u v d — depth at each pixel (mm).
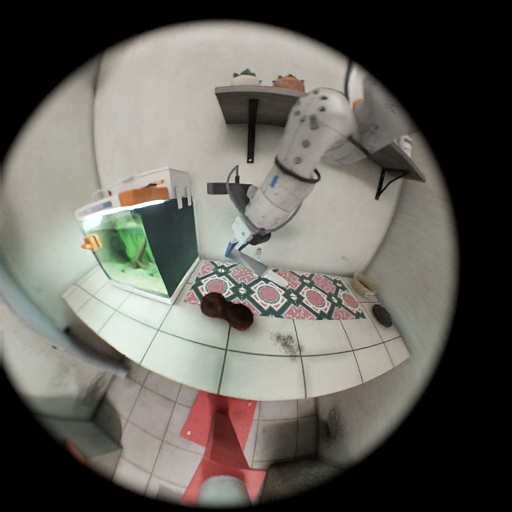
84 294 333
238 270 499
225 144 295
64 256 319
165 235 278
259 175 336
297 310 321
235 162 327
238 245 513
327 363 178
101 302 319
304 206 355
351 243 366
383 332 173
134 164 366
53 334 191
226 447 121
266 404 482
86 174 329
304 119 53
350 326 240
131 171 386
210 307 302
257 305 347
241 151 301
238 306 303
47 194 169
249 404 487
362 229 315
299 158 85
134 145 313
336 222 346
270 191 139
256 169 327
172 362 210
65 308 315
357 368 136
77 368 286
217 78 139
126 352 208
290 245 457
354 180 234
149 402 455
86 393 262
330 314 291
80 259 413
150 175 254
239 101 141
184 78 137
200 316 318
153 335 259
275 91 92
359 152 51
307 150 73
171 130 278
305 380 162
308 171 90
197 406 482
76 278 392
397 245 205
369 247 339
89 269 473
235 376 192
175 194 296
